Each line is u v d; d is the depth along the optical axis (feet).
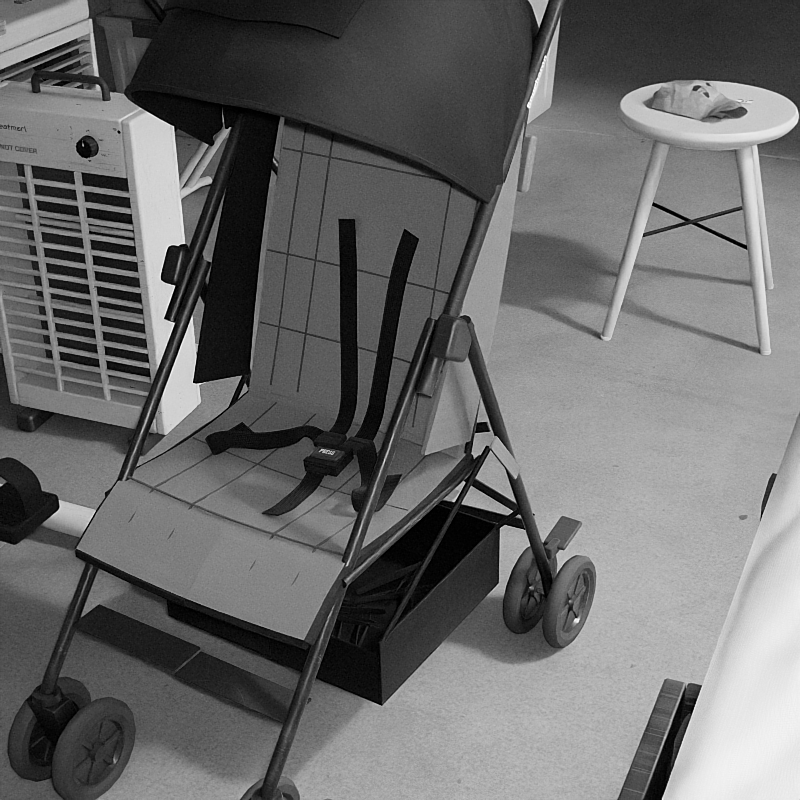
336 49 4.869
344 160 6.163
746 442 8.567
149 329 8.212
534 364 9.486
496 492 6.597
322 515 5.759
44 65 9.168
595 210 11.815
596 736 6.398
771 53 15.669
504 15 5.377
